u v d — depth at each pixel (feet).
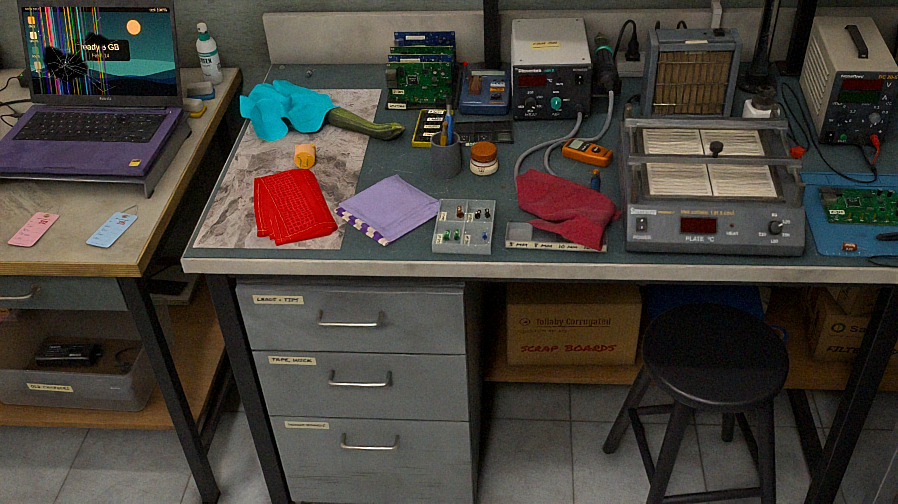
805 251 4.766
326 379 5.634
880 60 5.278
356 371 5.565
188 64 6.837
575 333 6.688
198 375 6.681
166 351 5.746
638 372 6.206
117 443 7.218
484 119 5.927
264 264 4.926
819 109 5.518
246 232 5.096
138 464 7.048
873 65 5.236
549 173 5.390
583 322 6.612
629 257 4.791
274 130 5.919
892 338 5.078
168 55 5.859
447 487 6.280
